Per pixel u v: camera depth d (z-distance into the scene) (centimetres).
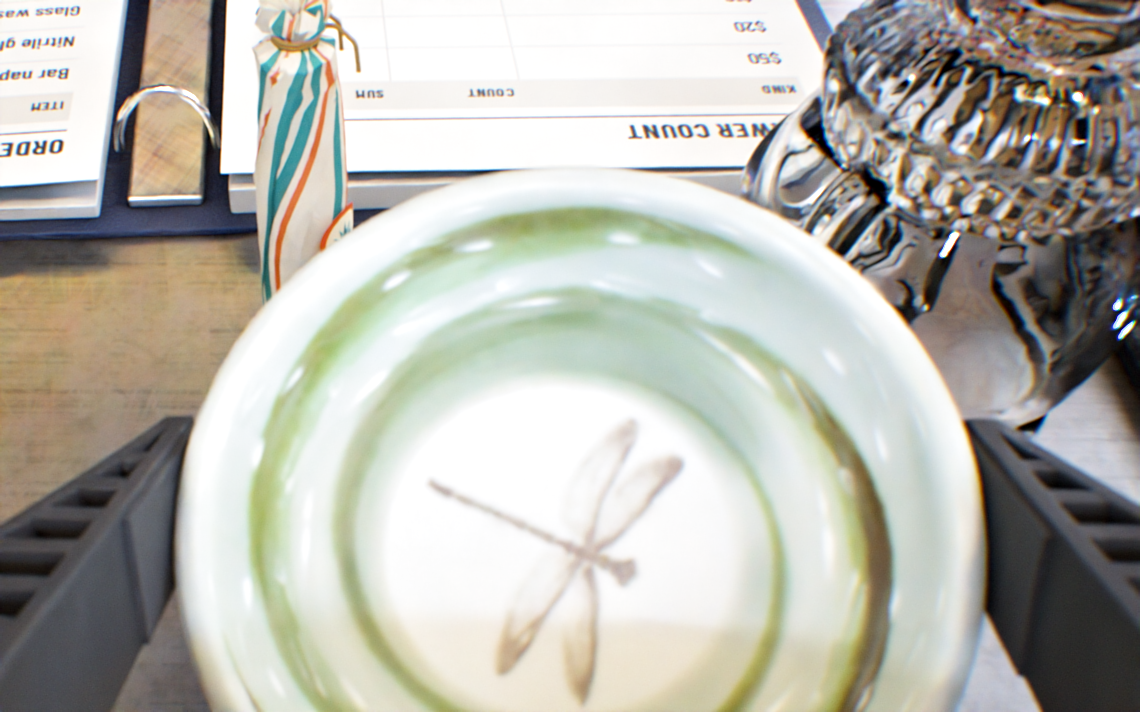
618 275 17.0
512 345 17.4
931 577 14.3
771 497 16.1
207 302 39.7
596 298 17.2
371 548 16.8
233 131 42.1
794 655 15.3
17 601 12.9
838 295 15.4
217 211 42.2
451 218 16.8
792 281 15.8
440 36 46.0
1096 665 11.7
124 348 38.5
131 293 40.0
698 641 15.8
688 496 16.4
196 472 16.0
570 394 17.1
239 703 15.0
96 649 13.7
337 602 16.6
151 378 37.6
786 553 15.8
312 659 16.1
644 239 16.7
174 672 31.1
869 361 15.3
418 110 43.0
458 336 17.5
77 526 14.5
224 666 15.2
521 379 17.3
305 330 16.8
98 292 40.1
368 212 42.0
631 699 15.7
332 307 16.9
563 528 16.5
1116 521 13.1
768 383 16.4
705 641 15.7
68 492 15.1
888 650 14.5
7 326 39.1
